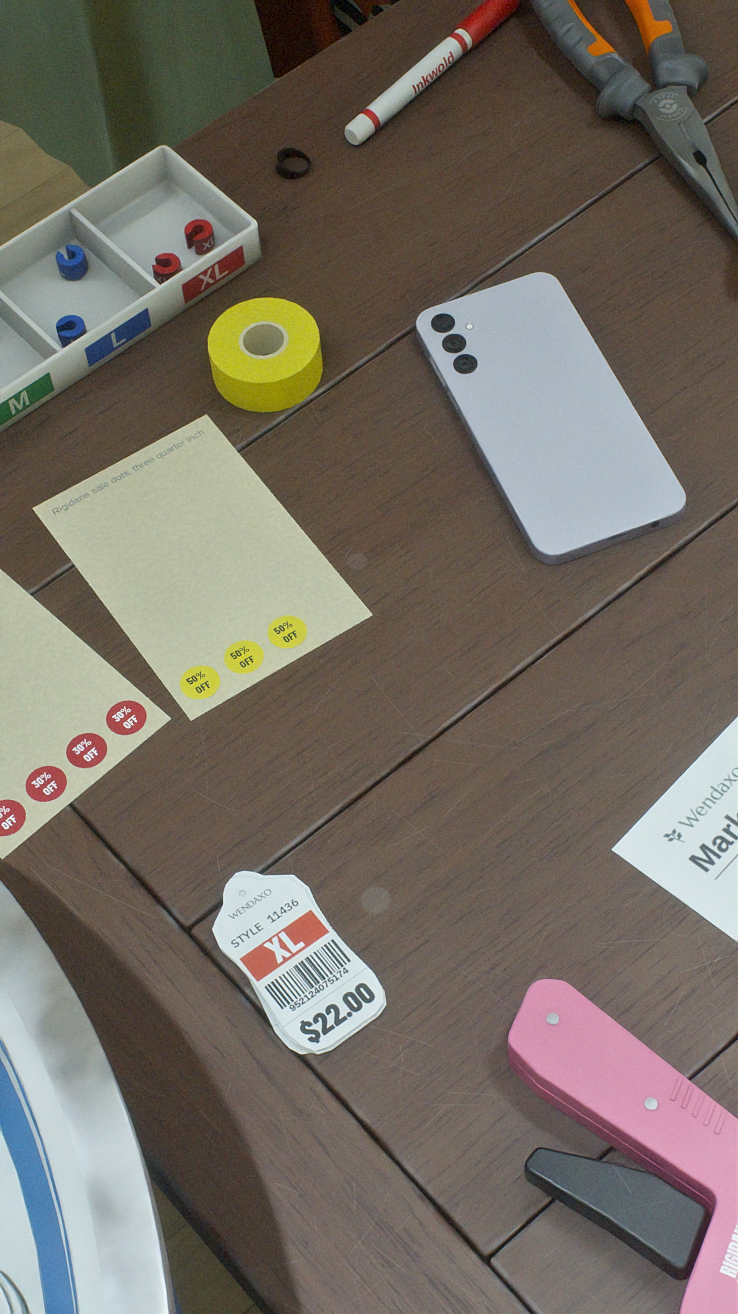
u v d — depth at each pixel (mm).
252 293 1117
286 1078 883
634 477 1025
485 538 1023
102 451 1067
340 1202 853
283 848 940
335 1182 858
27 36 1657
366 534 1029
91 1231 654
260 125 1182
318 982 901
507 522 1027
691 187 1128
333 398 1076
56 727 981
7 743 978
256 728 974
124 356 1100
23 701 990
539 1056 855
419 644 993
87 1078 678
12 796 963
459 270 1116
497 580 1009
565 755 956
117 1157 664
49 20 1593
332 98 1190
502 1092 873
